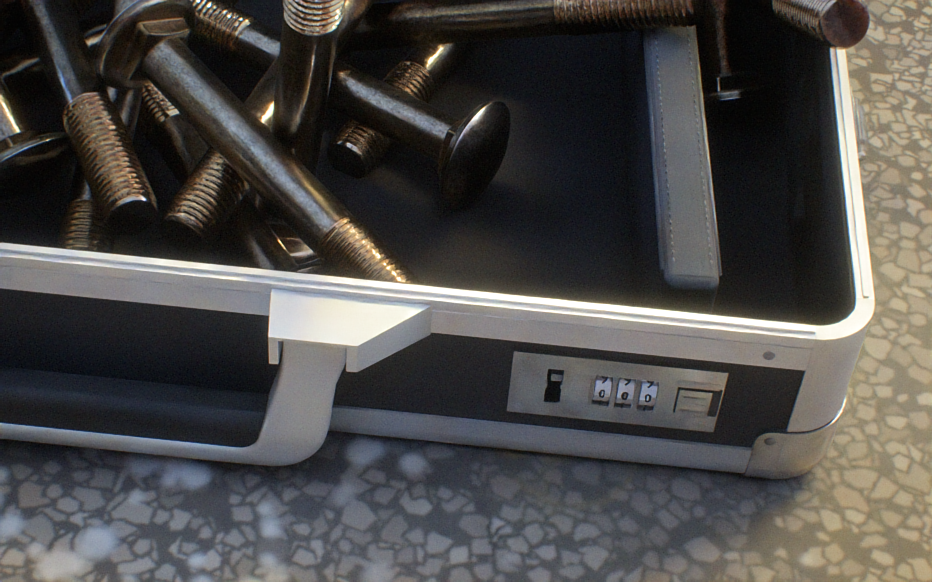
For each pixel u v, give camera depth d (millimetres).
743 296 606
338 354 504
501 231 622
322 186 554
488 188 638
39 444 550
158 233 611
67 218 580
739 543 540
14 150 569
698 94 592
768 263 619
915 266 632
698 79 600
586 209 633
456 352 521
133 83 595
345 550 529
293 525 534
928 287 625
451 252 613
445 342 518
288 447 527
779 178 651
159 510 535
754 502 551
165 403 526
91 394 527
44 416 529
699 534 541
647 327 505
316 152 577
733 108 649
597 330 507
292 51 533
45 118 650
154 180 630
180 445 532
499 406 538
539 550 533
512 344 517
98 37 659
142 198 553
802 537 543
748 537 541
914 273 629
